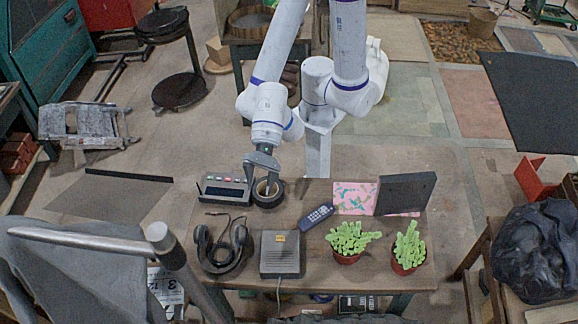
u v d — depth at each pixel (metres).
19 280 0.673
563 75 3.254
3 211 2.184
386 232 1.290
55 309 0.734
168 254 0.528
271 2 2.617
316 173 2.130
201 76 3.281
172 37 2.643
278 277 1.180
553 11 3.993
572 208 1.310
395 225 1.306
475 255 1.759
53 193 2.561
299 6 1.216
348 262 1.191
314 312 1.664
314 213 1.330
